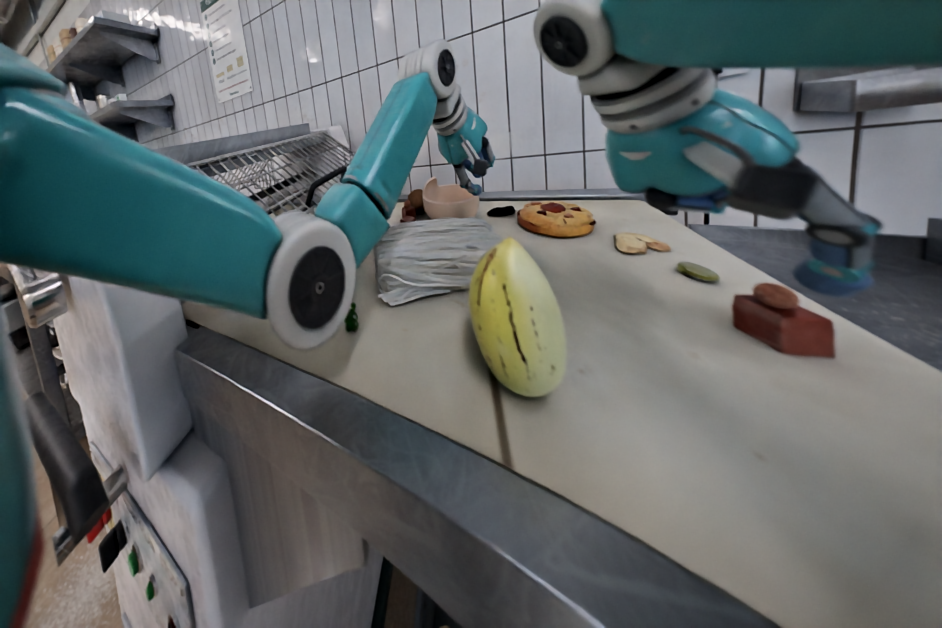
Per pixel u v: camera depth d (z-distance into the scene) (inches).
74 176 5.84
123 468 17.06
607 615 5.06
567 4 7.89
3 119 5.35
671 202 8.34
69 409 49.52
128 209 6.30
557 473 6.86
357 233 10.17
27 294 13.45
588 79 8.76
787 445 7.04
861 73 18.02
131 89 71.70
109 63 69.17
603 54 7.76
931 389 7.99
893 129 18.05
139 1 61.94
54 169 5.70
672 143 7.87
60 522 14.56
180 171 7.01
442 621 27.12
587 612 5.09
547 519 6.03
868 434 7.21
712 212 8.60
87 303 13.32
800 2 4.77
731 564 5.64
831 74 18.44
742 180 6.03
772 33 5.14
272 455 10.11
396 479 7.04
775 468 6.71
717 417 7.55
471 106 28.79
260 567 12.55
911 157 18.00
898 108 17.89
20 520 3.73
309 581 10.44
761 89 19.65
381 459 7.48
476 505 6.36
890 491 6.46
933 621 5.32
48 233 5.63
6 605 3.54
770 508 6.21
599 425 7.61
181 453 13.86
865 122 18.33
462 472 6.92
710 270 11.55
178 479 12.88
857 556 5.77
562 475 6.82
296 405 9.42
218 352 12.70
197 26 52.20
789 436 7.18
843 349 8.88
